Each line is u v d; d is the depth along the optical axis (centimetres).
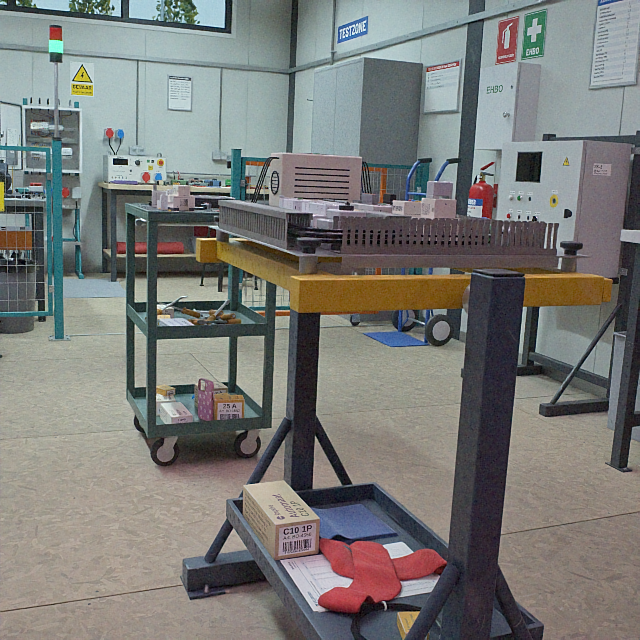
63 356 418.5
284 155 155.7
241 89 765.8
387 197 156.6
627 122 364.7
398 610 150.9
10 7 677.2
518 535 231.2
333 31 668.8
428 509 246.9
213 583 192.9
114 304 579.6
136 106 730.3
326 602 148.8
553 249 135.2
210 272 779.9
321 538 176.4
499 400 118.0
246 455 282.6
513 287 115.0
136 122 732.8
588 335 394.1
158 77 734.1
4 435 294.6
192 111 752.1
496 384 117.2
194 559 194.6
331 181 160.4
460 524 123.3
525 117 424.1
